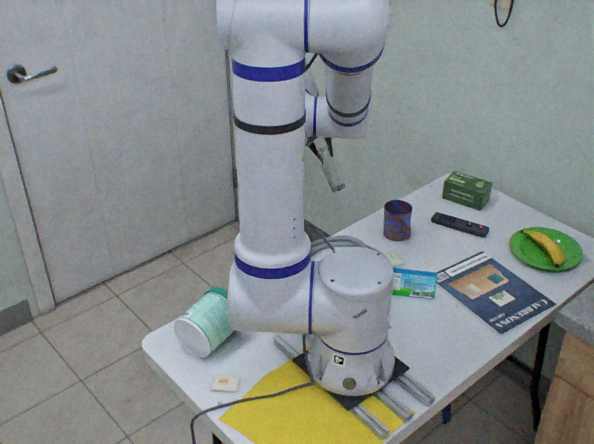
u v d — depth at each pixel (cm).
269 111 126.6
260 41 120.1
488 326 180.1
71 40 249.1
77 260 292.0
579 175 209.9
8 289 275.8
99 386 260.2
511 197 232.3
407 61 243.9
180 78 286.8
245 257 143.6
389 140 265.8
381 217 219.0
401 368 164.8
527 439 242.0
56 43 245.9
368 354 154.2
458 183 222.8
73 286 296.4
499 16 209.8
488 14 212.4
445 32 227.0
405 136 258.6
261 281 144.5
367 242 208.6
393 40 245.1
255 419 156.2
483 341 176.0
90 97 263.6
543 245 202.8
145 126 285.6
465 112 233.3
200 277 310.7
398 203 210.2
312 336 174.0
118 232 299.8
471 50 222.0
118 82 268.7
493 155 231.3
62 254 285.7
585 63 195.0
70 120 262.3
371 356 155.0
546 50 202.4
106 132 274.7
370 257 152.5
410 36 238.6
